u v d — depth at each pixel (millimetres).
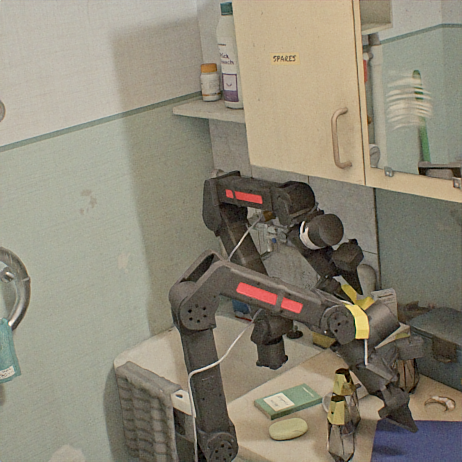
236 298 1512
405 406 1583
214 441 1571
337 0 1552
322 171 1701
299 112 1700
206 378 1536
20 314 2119
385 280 2199
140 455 2328
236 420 1865
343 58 1580
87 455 2431
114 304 2404
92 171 2289
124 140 2336
